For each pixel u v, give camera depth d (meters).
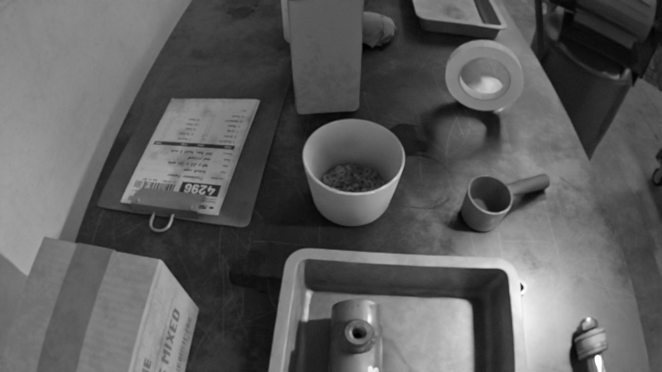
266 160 0.550
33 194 0.438
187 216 0.492
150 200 0.496
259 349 0.398
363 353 0.345
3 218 0.373
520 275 0.444
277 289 0.440
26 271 0.413
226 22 0.791
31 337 0.272
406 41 0.735
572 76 1.057
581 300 0.417
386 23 0.698
